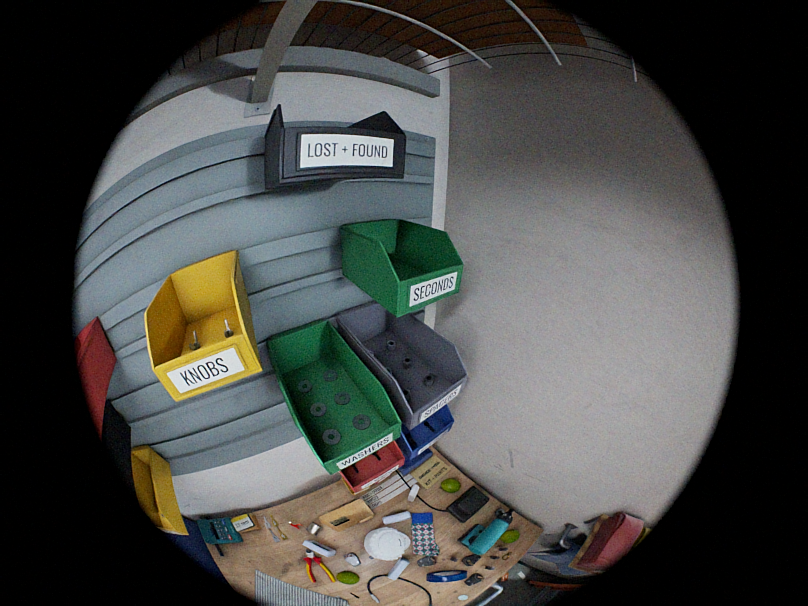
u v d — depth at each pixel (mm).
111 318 73
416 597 161
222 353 124
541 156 235
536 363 353
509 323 384
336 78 178
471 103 273
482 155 312
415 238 328
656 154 77
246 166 177
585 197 208
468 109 285
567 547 176
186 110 70
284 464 413
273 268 260
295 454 426
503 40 94
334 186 267
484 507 485
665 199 97
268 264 253
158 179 90
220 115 115
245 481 336
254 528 285
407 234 340
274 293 265
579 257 247
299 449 428
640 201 137
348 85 195
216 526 199
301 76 148
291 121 182
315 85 169
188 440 201
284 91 151
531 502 402
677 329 118
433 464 665
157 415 147
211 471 255
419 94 263
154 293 137
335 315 358
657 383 148
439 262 305
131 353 113
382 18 77
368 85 210
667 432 103
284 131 96
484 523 425
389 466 289
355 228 301
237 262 177
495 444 489
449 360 318
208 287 193
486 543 261
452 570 262
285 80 140
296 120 187
